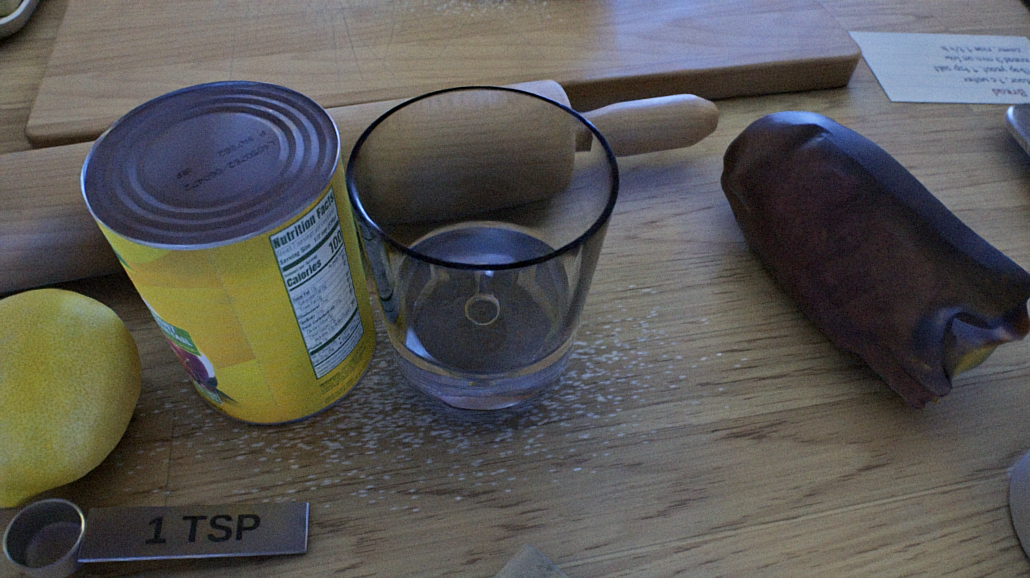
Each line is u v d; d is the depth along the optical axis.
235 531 0.235
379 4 0.419
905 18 0.476
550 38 0.402
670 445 0.269
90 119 0.343
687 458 0.266
